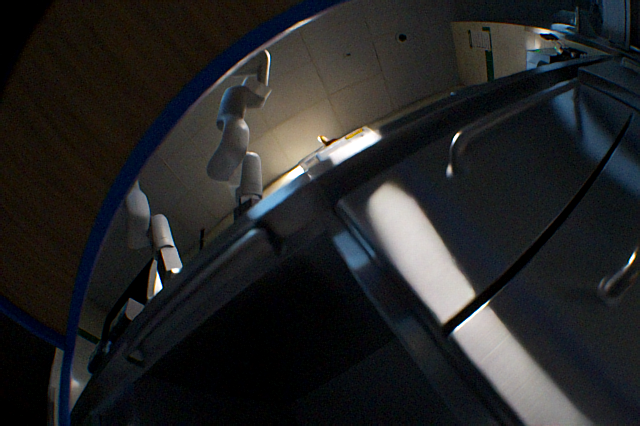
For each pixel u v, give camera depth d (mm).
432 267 214
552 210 205
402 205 269
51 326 143
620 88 310
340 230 327
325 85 1725
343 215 343
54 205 109
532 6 1720
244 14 153
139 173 188
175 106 168
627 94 300
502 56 1573
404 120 345
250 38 165
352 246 304
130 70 113
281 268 338
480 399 168
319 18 1268
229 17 146
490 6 1636
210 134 1481
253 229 313
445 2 1495
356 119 2101
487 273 194
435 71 2092
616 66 407
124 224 1367
